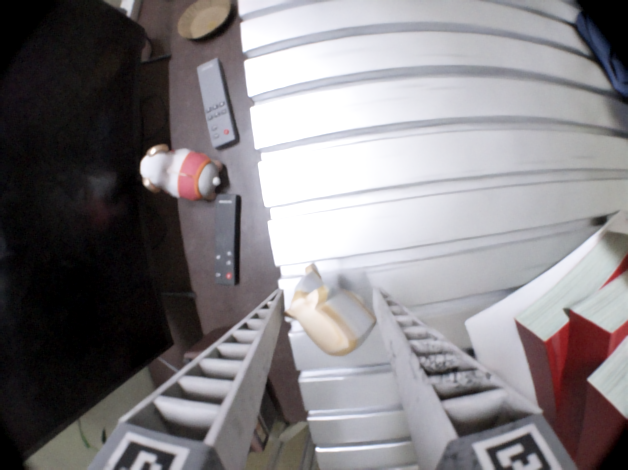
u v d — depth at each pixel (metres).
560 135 0.149
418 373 0.068
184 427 0.058
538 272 0.168
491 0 0.140
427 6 0.150
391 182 0.176
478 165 0.166
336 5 0.161
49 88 0.221
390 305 0.125
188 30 0.454
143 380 0.580
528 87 0.148
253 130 0.185
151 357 0.431
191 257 0.527
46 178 0.249
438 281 0.181
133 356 0.386
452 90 0.160
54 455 0.236
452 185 0.181
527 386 0.176
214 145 0.468
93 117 0.331
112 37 0.329
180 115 0.491
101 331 0.330
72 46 0.238
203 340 0.472
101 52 0.313
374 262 0.197
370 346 0.194
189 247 0.525
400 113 0.169
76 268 0.302
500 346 0.177
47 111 0.230
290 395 0.540
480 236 0.173
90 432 0.360
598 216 0.150
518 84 0.149
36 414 0.166
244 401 0.068
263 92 0.180
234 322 0.533
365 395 0.200
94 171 0.345
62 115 0.262
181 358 0.569
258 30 0.172
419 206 0.176
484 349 0.179
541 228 0.174
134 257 0.433
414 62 0.161
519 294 0.170
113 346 0.348
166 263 0.539
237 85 0.467
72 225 0.300
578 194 0.152
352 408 0.217
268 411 0.507
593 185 0.148
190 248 0.525
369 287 0.188
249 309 0.524
